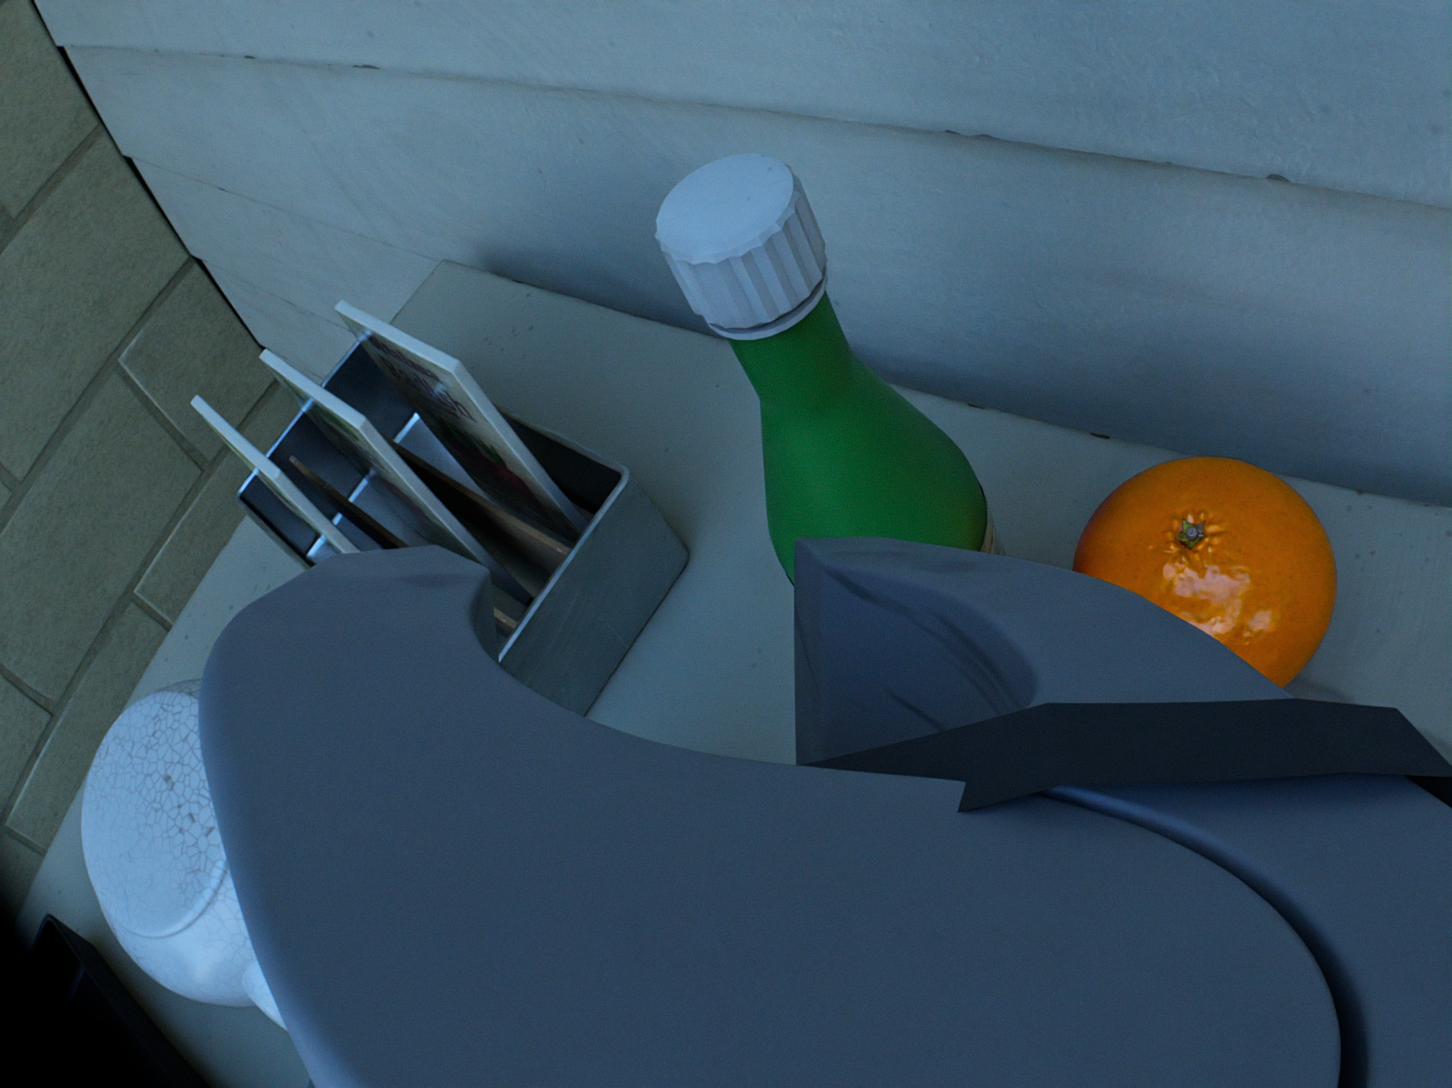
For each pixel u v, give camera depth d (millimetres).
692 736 327
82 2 651
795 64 349
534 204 502
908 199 383
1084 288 375
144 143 801
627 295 519
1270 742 62
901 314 430
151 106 722
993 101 325
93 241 854
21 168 754
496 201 518
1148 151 313
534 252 535
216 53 561
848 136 374
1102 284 370
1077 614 90
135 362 919
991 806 57
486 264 573
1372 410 355
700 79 374
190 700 266
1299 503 284
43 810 733
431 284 525
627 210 467
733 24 349
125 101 758
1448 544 326
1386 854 51
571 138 449
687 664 348
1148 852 53
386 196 581
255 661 61
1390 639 308
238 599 393
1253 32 271
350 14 452
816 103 358
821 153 386
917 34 319
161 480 957
